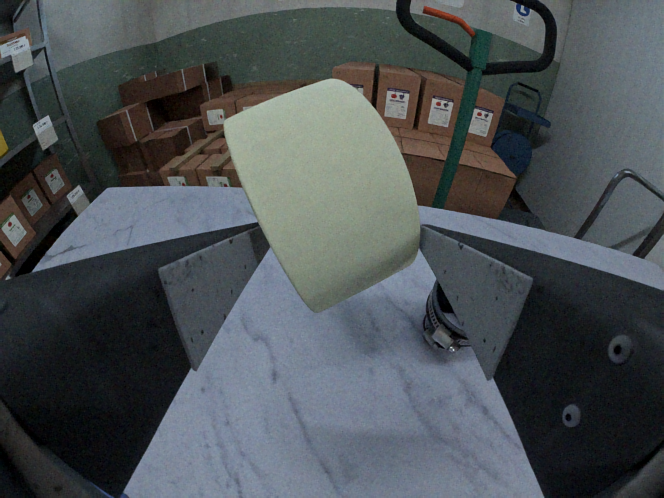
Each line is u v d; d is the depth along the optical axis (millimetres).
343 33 1302
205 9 1148
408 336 268
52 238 849
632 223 629
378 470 168
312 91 79
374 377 236
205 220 406
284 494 150
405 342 263
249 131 71
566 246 386
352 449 184
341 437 192
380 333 271
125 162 1337
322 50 1419
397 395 221
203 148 1169
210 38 1351
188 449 167
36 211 695
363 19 1202
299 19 1245
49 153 790
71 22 485
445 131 994
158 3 1025
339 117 71
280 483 157
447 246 68
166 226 395
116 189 511
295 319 282
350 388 227
